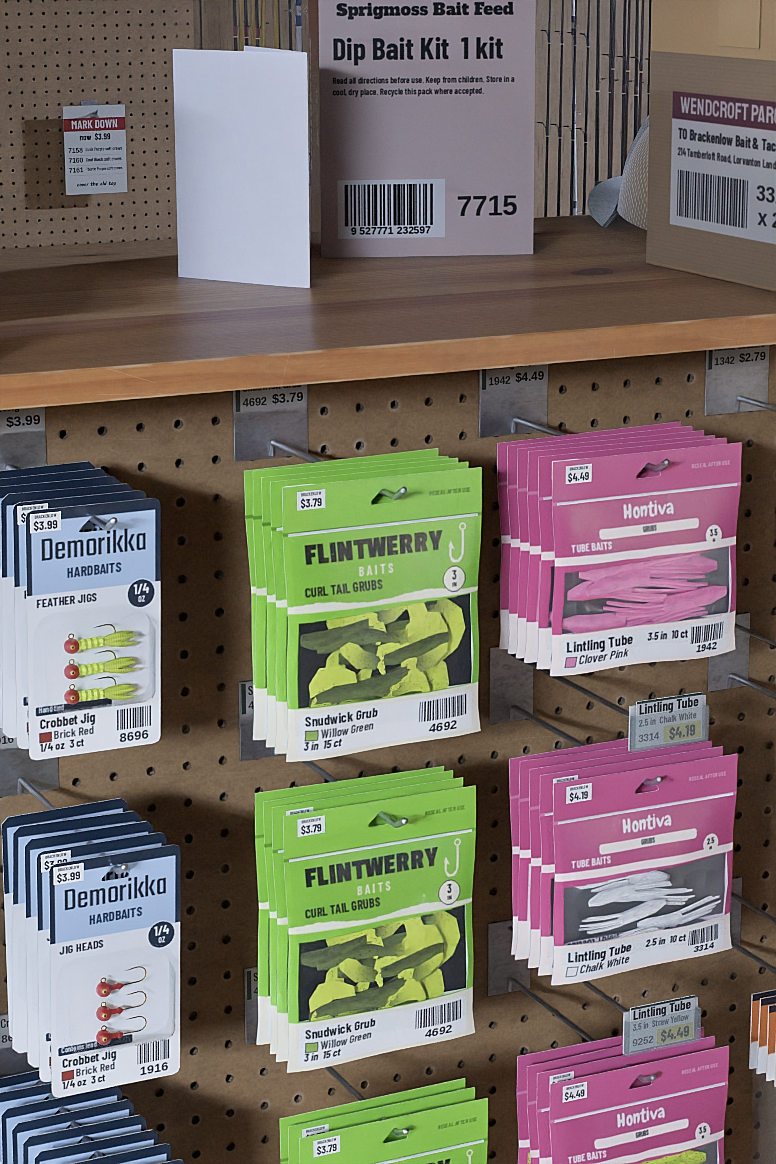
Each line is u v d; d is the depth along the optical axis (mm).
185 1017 1759
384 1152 1631
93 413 1633
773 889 1951
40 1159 1587
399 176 1816
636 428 1683
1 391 1365
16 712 1513
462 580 1573
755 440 1853
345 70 1794
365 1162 1627
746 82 1651
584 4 5715
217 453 1676
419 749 1791
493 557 1782
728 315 1555
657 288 1669
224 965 1763
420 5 1789
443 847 1620
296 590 1527
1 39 5150
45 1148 1612
